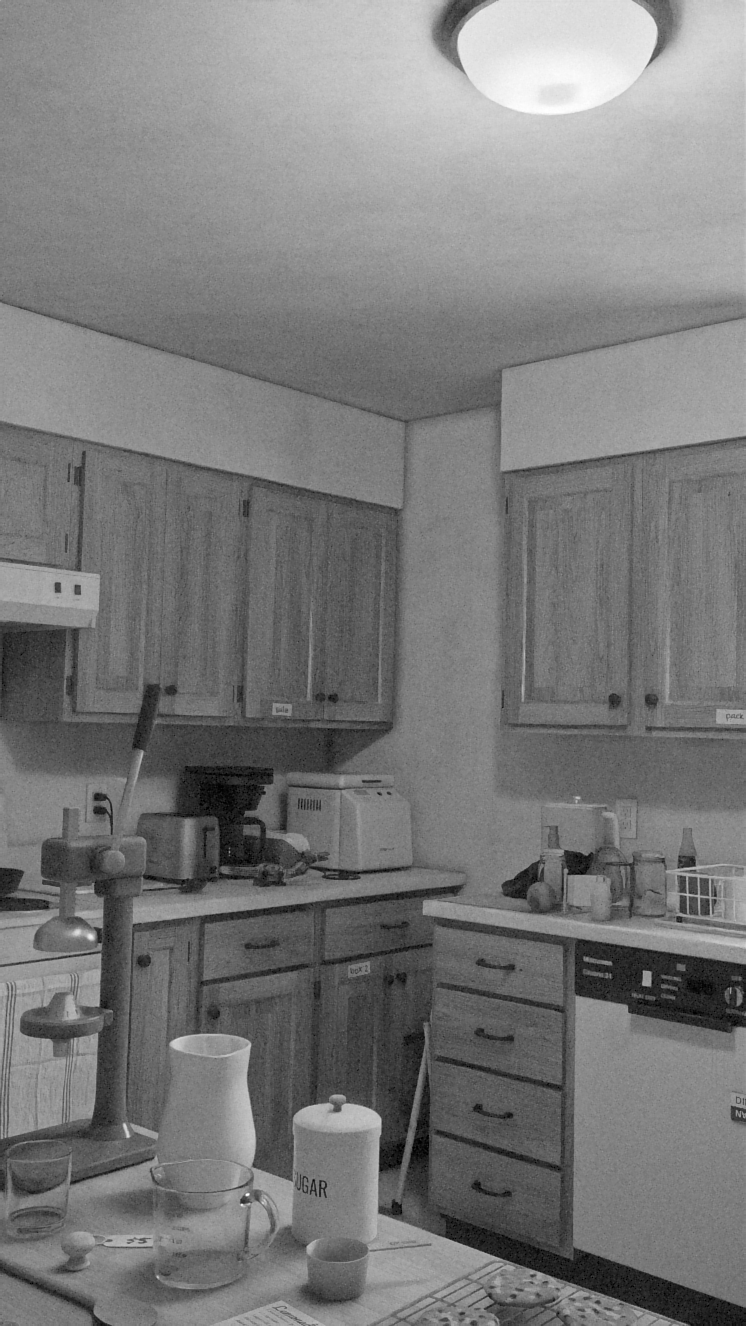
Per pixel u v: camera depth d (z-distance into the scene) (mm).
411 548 4429
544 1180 3199
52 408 3417
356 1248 1480
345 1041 3792
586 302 3198
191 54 2071
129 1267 1494
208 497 3819
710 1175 2912
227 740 4282
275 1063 3581
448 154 2400
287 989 3620
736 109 2208
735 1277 2860
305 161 2445
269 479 3994
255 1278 1472
